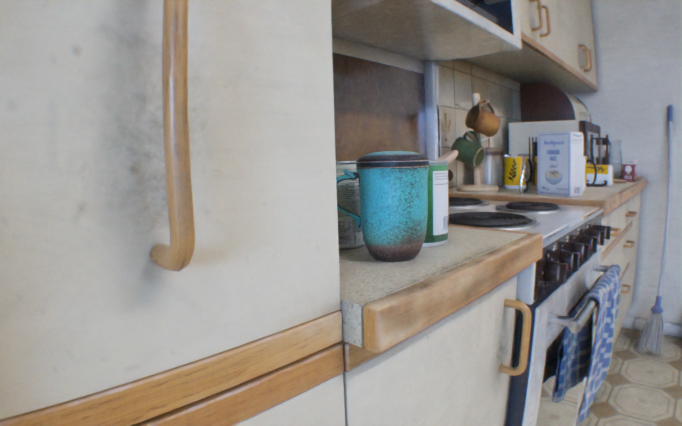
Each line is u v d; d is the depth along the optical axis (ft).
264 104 0.916
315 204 1.050
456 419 1.745
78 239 0.650
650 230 6.855
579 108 5.897
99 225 0.677
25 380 0.580
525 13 4.259
